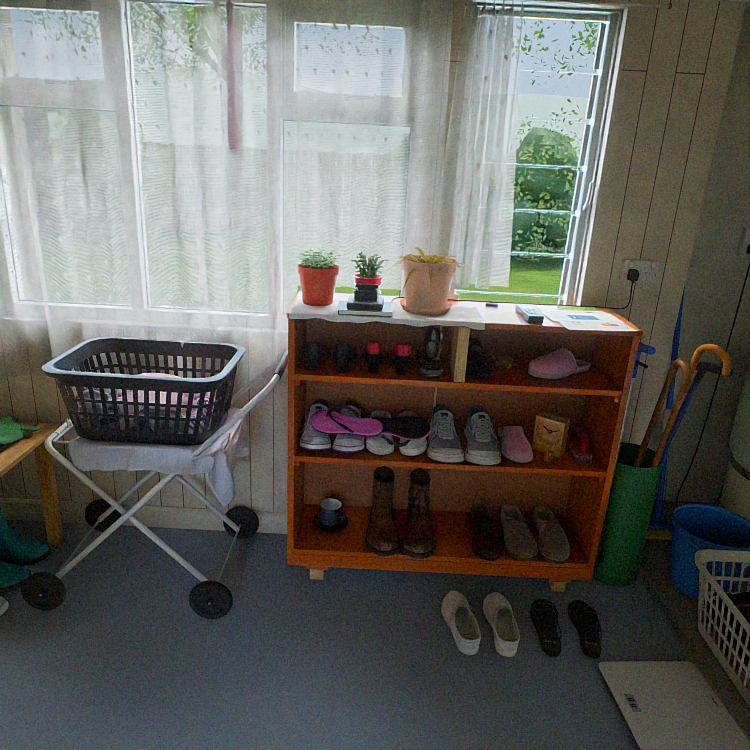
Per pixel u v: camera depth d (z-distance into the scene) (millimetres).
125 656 1819
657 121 1931
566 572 2123
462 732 1632
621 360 1923
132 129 1919
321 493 2376
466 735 1624
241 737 1587
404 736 1613
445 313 1912
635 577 2252
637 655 1921
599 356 2112
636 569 2233
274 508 2418
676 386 2644
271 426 2301
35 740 1552
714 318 2543
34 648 1831
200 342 2092
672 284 2100
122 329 2182
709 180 2365
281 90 1964
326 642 1910
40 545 2209
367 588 2157
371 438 2046
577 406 2238
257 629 1947
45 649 1830
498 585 2206
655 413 1972
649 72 1886
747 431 2264
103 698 1678
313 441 2005
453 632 1951
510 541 2153
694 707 1715
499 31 1767
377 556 2119
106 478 2387
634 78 1892
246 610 2025
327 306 1924
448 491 2363
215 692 1714
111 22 1787
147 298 2219
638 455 2059
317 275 1871
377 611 2050
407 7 1871
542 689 1779
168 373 2108
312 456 2002
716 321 2547
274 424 2298
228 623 1966
